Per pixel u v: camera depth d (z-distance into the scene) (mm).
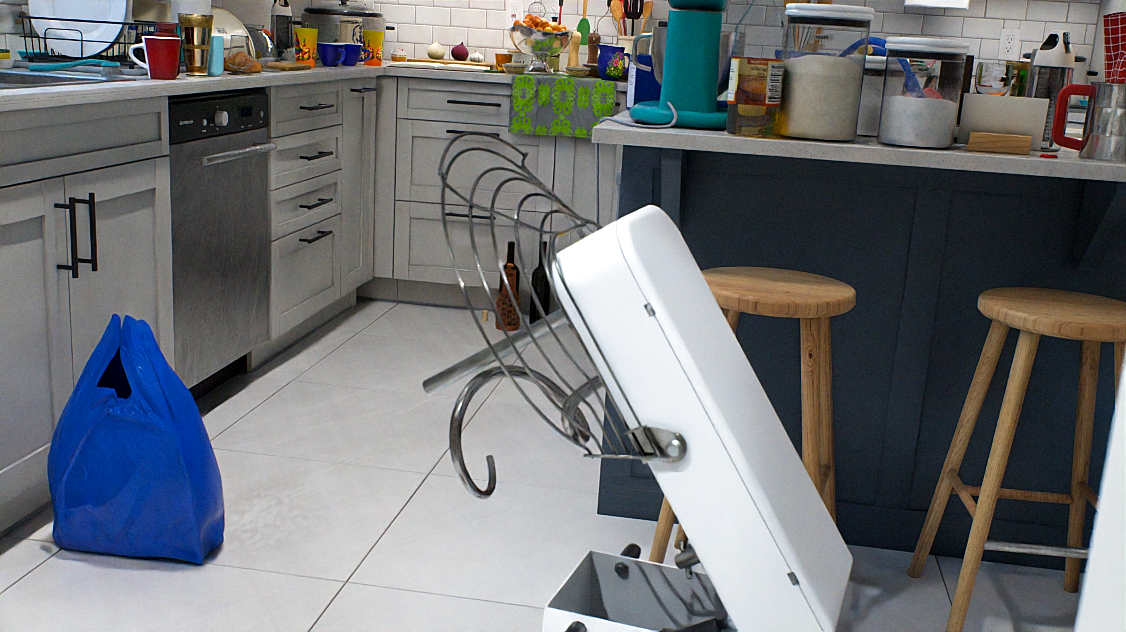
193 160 2937
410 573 2375
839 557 1154
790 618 1056
